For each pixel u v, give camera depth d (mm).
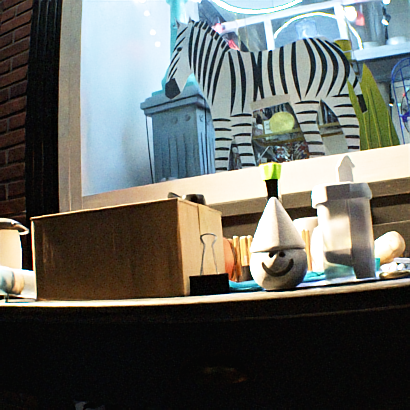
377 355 486
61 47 1621
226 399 548
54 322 611
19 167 1716
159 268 618
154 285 618
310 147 1498
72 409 1491
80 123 1542
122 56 1959
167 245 618
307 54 1530
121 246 639
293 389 518
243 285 662
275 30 4640
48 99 1681
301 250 538
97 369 623
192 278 609
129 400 599
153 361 591
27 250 1655
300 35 2473
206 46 1696
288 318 531
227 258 929
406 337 476
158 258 620
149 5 2270
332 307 472
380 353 485
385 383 478
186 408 567
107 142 1779
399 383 472
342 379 498
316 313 478
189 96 1802
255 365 539
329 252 524
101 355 623
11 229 818
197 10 2690
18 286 686
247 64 1619
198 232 680
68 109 1569
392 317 485
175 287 608
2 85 1815
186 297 578
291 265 526
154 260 622
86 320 587
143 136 2057
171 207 622
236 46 3439
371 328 493
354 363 495
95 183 1672
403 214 1121
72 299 655
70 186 1528
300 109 1523
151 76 2201
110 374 614
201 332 570
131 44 2047
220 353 556
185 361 572
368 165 1169
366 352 491
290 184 1245
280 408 521
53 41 1711
